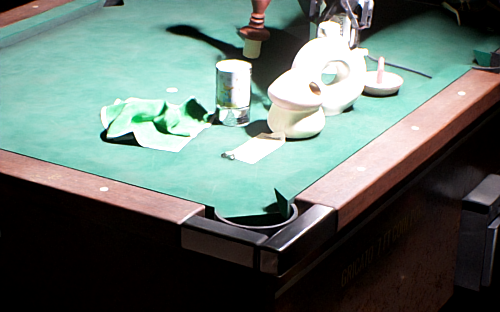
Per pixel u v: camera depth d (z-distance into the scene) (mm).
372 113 2797
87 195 2300
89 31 3307
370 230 2470
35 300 2495
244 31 3074
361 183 2359
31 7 3359
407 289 2732
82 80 2968
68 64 3070
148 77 2990
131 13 3454
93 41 3232
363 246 2458
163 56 3129
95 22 3378
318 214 2234
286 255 2126
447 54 3175
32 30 3235
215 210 2345
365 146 2523
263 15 3062
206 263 2228
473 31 3354
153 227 2236
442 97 2777
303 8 3329
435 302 2917
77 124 2720
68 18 3361
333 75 3018
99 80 2969
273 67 3063
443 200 2795
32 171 2393
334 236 2328
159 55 3135
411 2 3589
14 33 3166
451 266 2954
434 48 3216
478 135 2898
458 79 2886
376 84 2910
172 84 2948
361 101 2863
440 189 2761
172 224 2210
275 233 2196
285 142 2641
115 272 2352
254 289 2192
